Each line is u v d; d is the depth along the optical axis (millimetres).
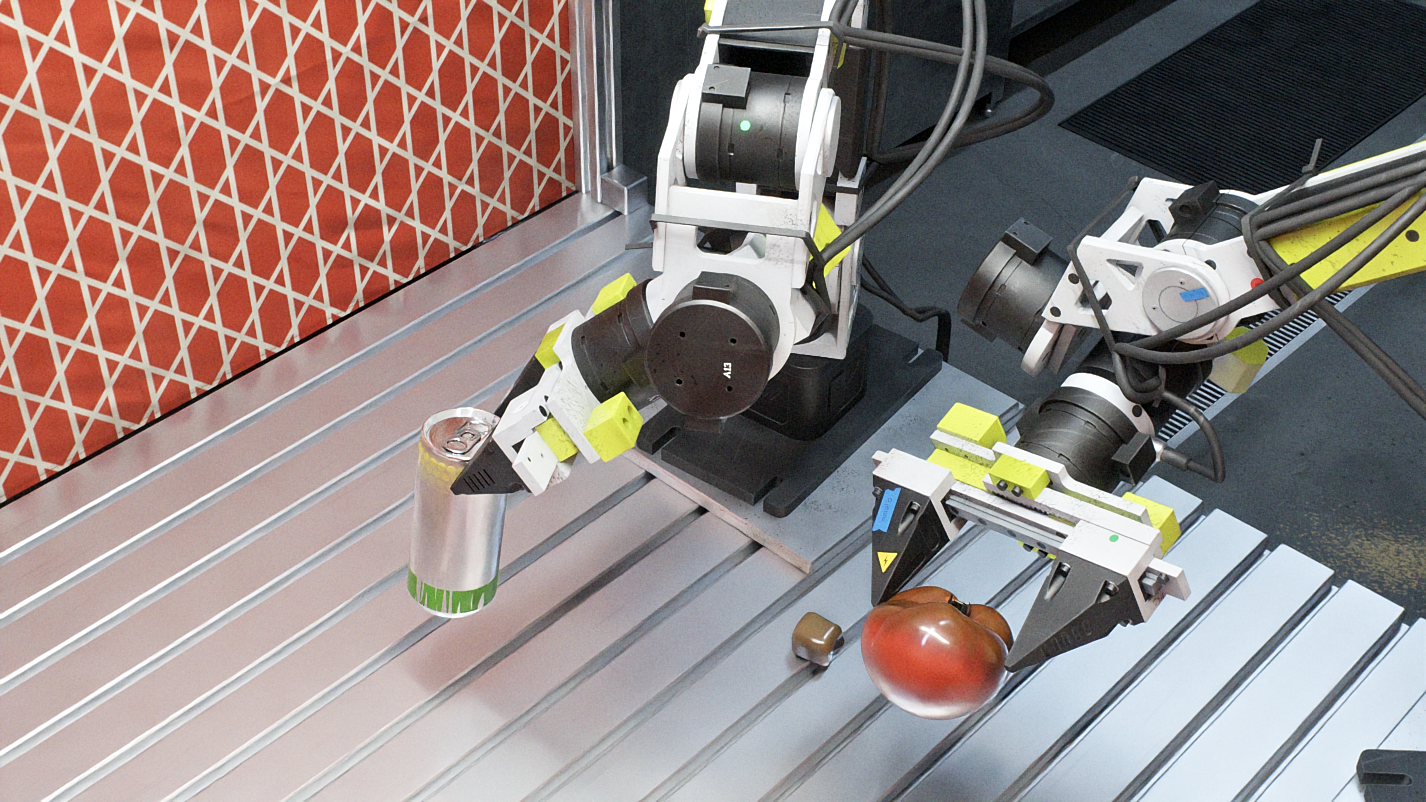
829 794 1093
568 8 1479
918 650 944
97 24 1168
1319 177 957
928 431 1329
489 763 1108
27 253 1205
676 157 941
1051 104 1081
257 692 1149
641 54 2594
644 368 989
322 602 1209
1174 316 968
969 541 1276
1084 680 1164
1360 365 2898
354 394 1372
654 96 2655
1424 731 1120
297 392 1379
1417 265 877
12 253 1197
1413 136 3423
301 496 1287
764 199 927
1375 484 2685
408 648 1180
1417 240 871
